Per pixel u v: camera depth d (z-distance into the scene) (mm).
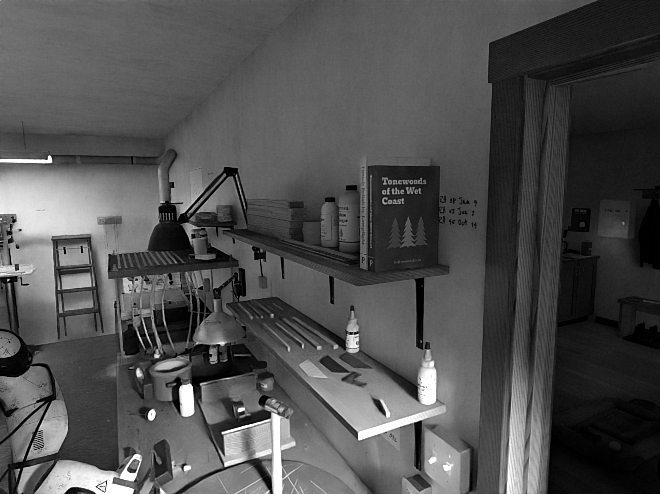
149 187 5510
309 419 1768
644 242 5006
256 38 1896
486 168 839
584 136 5670
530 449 854
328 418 1598
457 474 912
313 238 1342
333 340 1425
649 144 4997
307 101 1552
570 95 809
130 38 1875
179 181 4578
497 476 853
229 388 1889
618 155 5310
